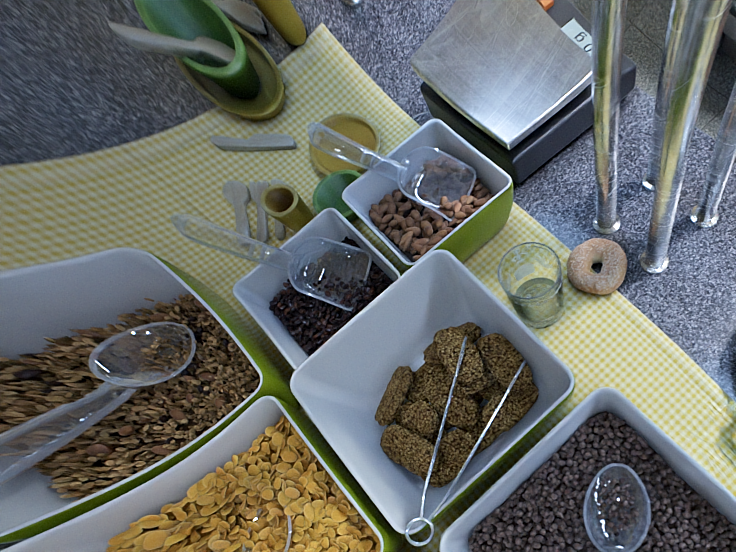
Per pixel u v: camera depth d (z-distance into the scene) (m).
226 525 0.495
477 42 0.634
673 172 0.431
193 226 0.725
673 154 0.408
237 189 0.728
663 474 0.473
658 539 0.450
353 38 0.779
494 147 0.628
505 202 0.588
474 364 0.531
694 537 0.445
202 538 0.497
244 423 0.505
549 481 0.488
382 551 0.441
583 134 0.687
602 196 0.567
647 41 1.852
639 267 0.619
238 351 0.582
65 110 0.768
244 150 0.750
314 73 0.771
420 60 0.639
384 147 0.727
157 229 0.726
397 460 0.541
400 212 0.626
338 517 0.482
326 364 0.527
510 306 0.626
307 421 0.531
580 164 0.673
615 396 0.461
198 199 0.735
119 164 0.750
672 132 0.385
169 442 0.549
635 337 0.593
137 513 0.509
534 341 0.483
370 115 0.746
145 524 0.508
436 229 0.620
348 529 0.480
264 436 0.530
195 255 0.713
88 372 0.577
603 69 0.398
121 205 0.736
